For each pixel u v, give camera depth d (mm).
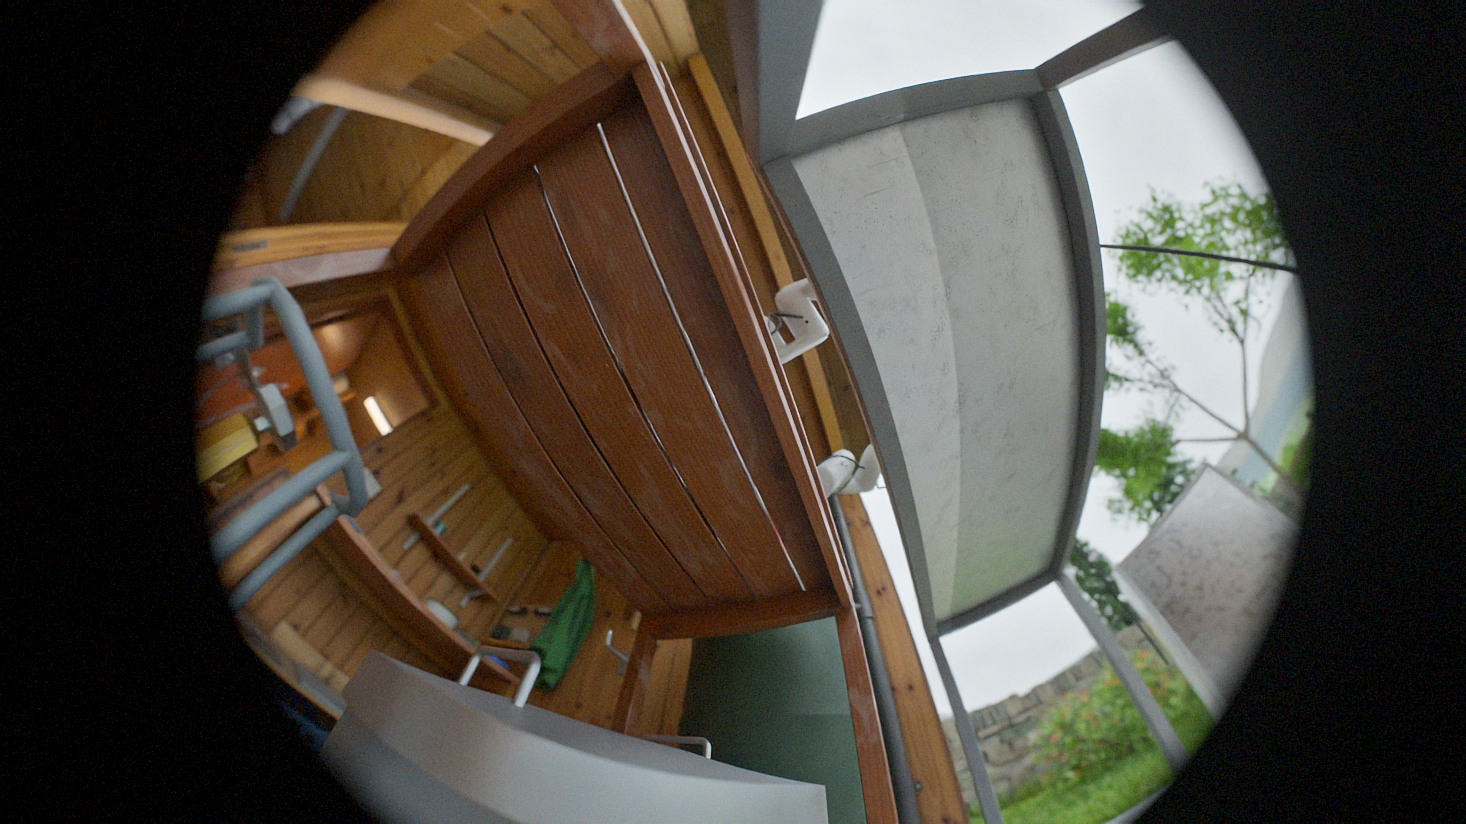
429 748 56
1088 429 396
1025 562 584
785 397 419
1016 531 531
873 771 256
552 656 1022
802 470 385
